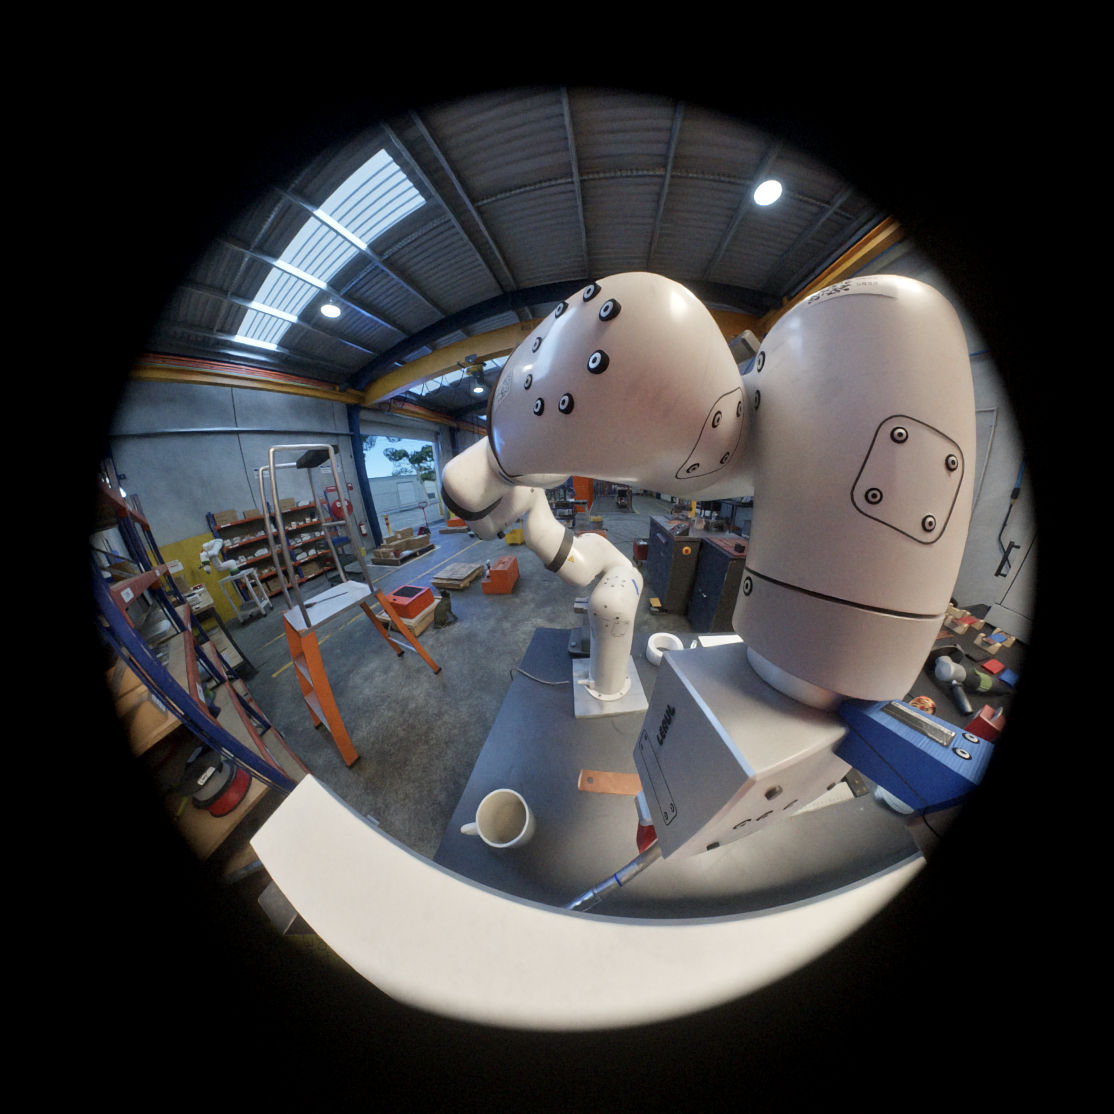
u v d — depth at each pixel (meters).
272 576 2.810
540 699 0.495
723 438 0.059
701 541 1.743
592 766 0.335
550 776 0.321
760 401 0.058
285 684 1.122
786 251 1.074
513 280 2.413
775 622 0.054
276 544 2.894
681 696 0.071
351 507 4.567
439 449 8.167
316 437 3.472
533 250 1.899
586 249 1.822
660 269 2.131
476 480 0.242
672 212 1.118
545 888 0.151
